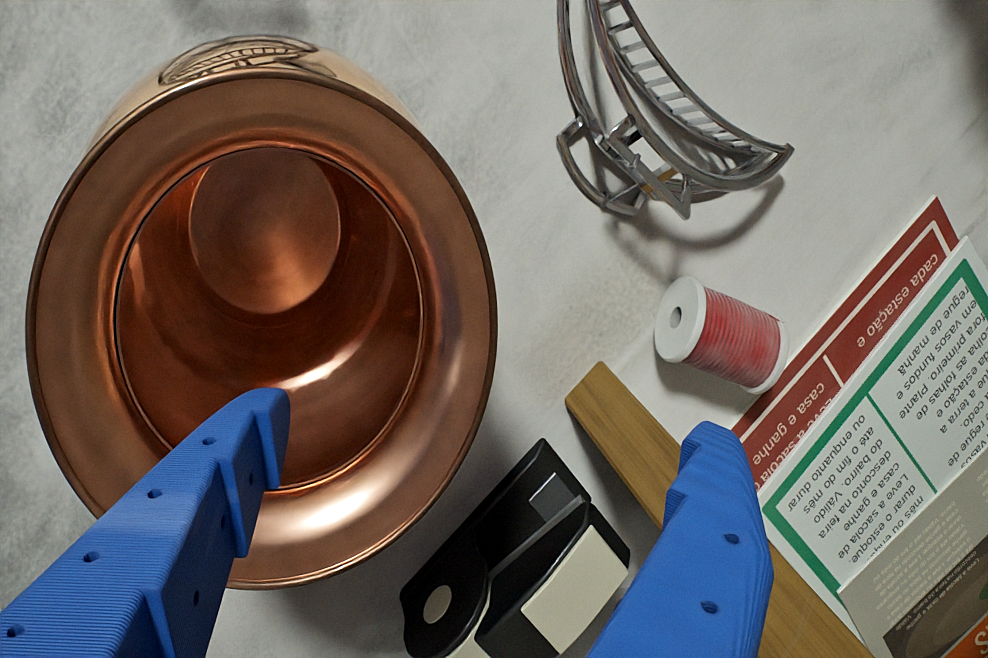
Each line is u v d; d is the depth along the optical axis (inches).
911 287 14.06
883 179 13.48
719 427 4.47
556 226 12.26
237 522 4.33
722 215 12.91
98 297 7.33
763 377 12.67
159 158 7.05
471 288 8.01
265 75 6.93
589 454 13.46
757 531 3.75
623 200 12.42
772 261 13.36
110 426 7.61
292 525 8.34
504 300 12.37
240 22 10.44
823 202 13.31
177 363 10.52
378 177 7.66
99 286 7.30
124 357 9.90
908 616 15.94
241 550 4.42
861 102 13.00
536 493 13.03
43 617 3.34
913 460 15.00
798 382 13.99
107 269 7.31
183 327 10.72
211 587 4.08
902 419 14.67
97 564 3.57
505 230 12.08
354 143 7.43
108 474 7.62
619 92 10.68
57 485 11.42
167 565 3.58
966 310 14.38
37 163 10.29
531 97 11.65
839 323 13.88
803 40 12.46
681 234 12.82
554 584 11.36
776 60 12.44
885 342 14.11
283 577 8.31
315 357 11.19
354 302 11.29
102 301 7.39
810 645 7.81
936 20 12.95
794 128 12.82
